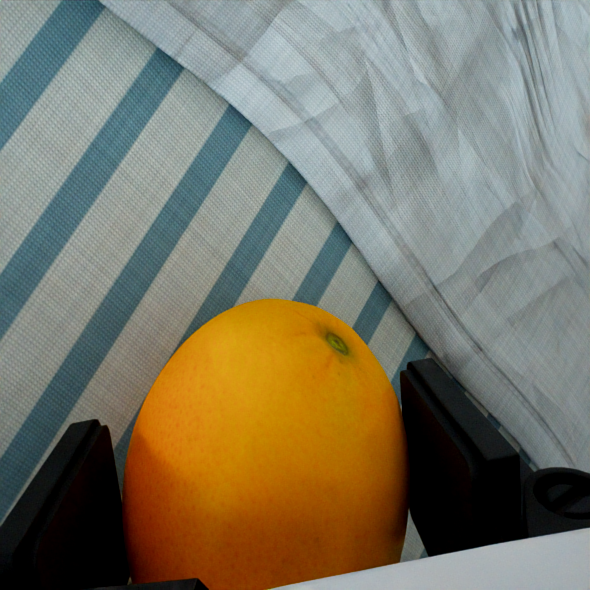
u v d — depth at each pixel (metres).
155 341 0.136
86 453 0.095
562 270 0.194
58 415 0.127
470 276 0.175
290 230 0.150
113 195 0.129
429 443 0.095
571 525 0.063
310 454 0.085
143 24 0.124
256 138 0.144
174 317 0.137
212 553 0.083
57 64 0.122
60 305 0.126
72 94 0.124
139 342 0.134
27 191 0.121
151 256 0.134
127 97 0.129
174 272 0.137
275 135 0.141
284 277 0.150
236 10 0.135
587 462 0.206
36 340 0.124
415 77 0.161
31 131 0.121
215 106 0.139
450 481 0.085
